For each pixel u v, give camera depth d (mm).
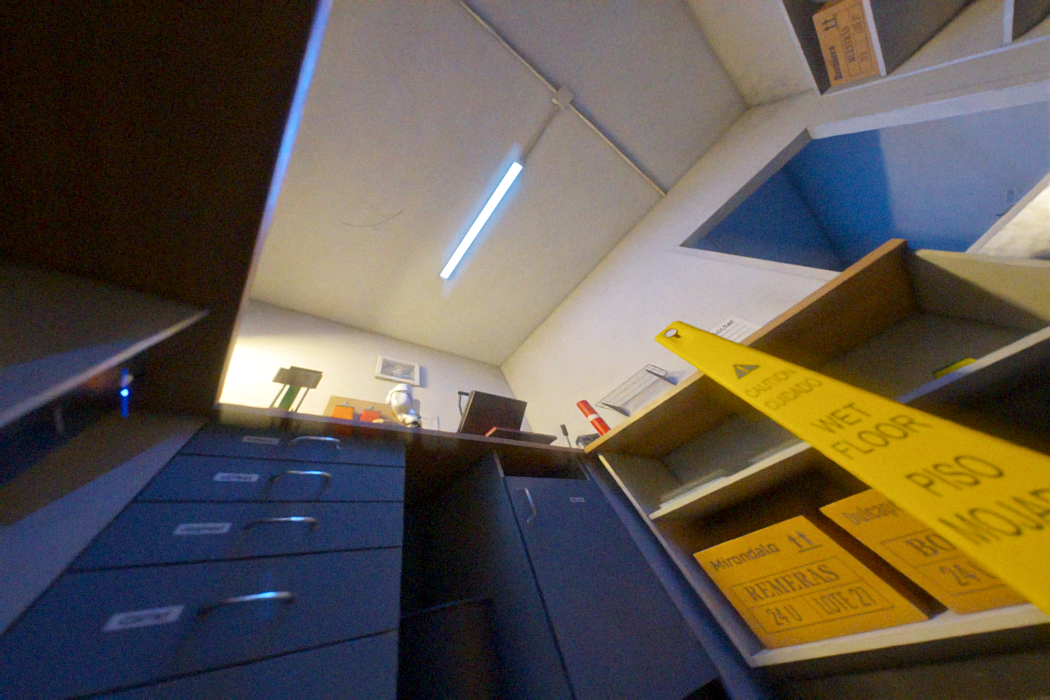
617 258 2453
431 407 2029
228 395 1372
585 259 2576
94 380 397
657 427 1225
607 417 1857
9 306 335
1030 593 326
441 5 1417
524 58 1607
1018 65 1070
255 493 571
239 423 685
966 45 1055
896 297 921
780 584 730
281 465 643
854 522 683
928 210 2082
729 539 1113
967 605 543
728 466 1246
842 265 3348
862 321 979
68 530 421
